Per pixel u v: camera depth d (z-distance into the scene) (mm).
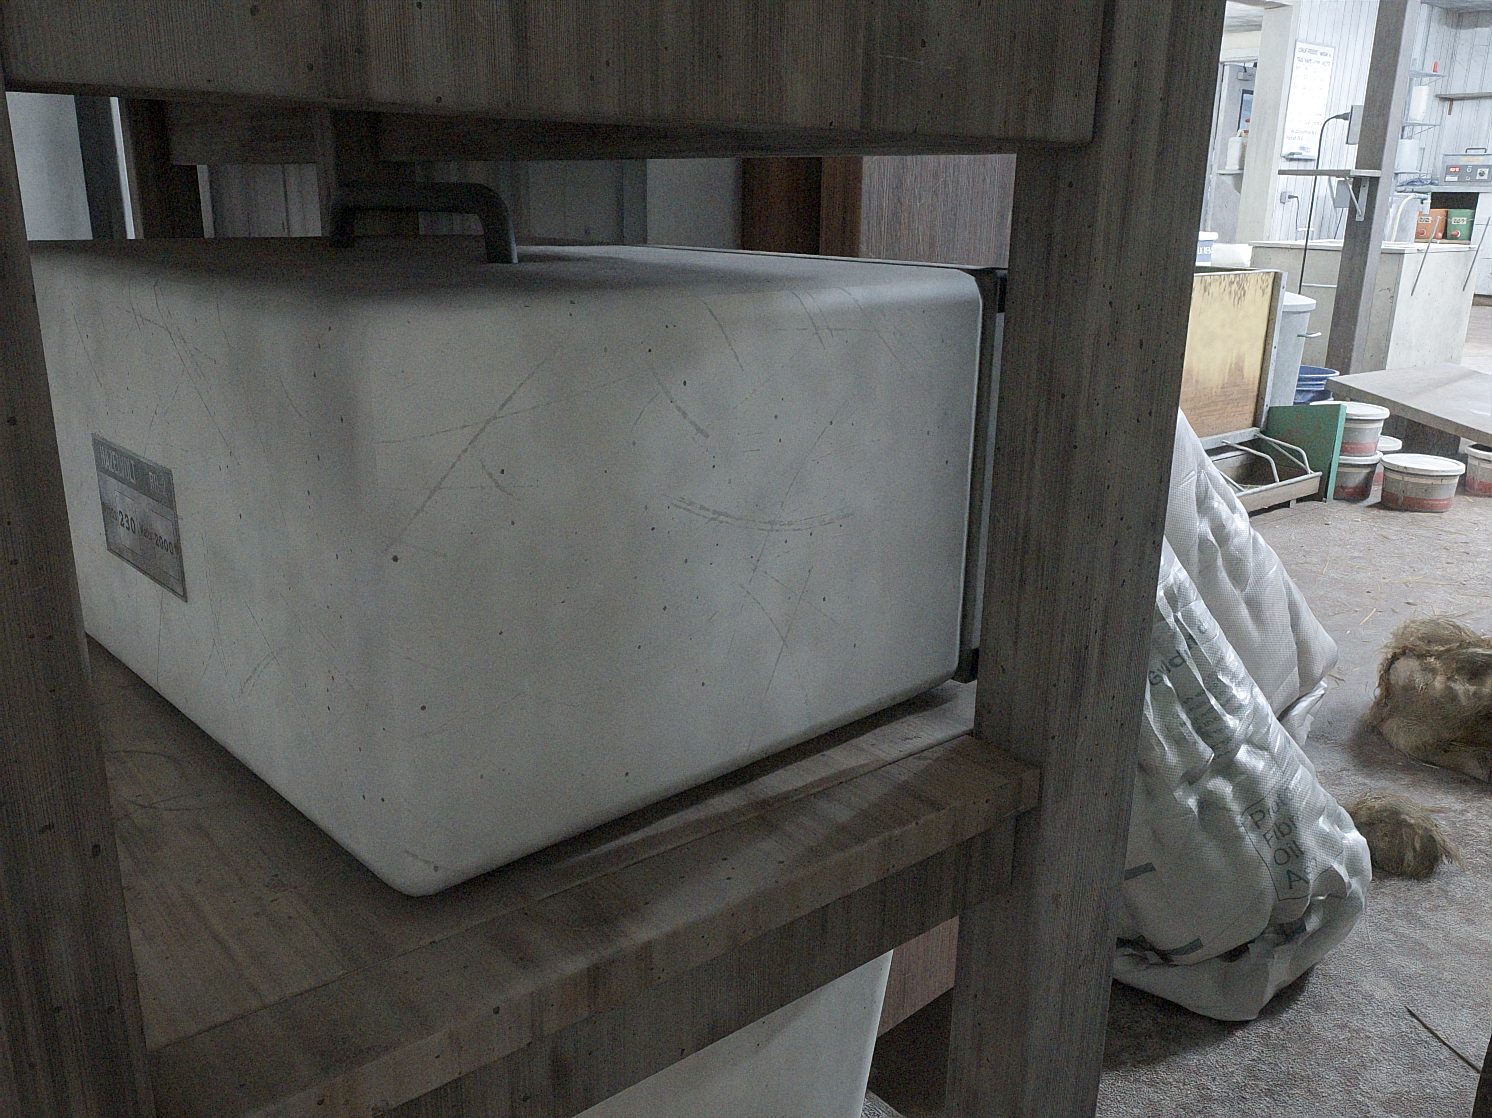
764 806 444
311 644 373
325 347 328
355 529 336
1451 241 9710
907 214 744
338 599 352
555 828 392
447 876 368
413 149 884
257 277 388
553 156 743
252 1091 301
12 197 219
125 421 464
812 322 422
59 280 494
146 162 1330
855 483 457
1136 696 508
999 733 495
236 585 410
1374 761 1796
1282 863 1227
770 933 414
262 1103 297
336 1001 334
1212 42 436
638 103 300
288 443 358
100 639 550
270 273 405
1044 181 434
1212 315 3143
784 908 400
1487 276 9534
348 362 321
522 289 359
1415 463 3265
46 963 253
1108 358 441
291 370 347
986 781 466
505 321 340
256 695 416
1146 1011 1237
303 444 350
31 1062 256
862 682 486
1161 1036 1201
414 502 332
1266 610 1688
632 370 373
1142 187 430
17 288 222
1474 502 3352
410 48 262
